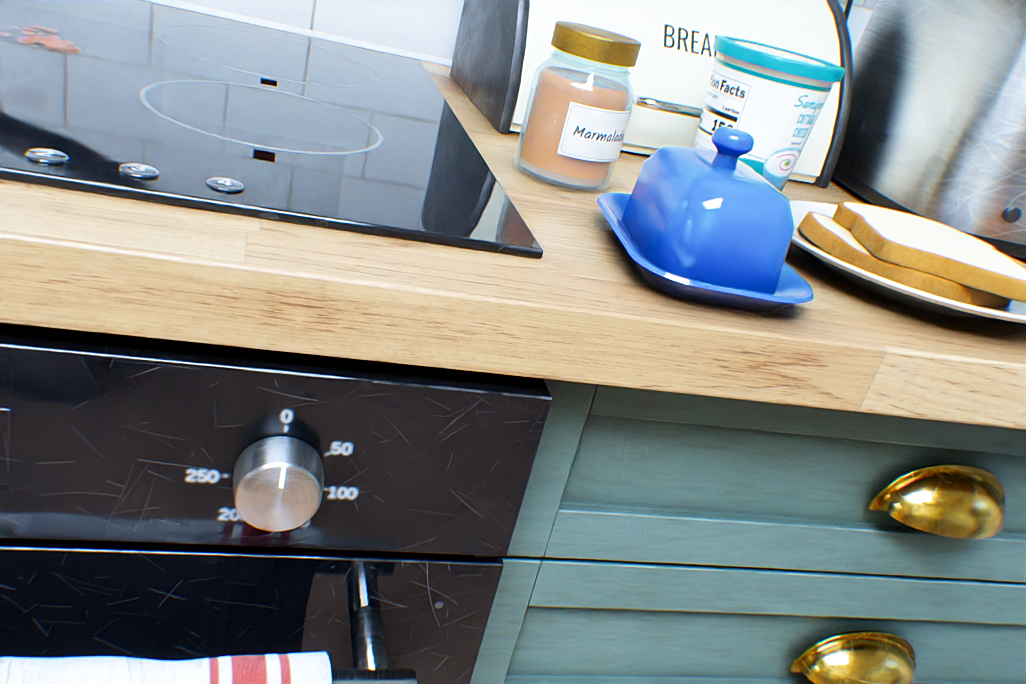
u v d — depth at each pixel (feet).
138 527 1.426
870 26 2.812
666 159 1.706
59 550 1.416
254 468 1.343
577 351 1.454
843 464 1.909
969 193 2.326
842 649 2.104
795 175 2.716
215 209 1.425
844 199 2.669
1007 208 2.320
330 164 1.735
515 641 1.914
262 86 2.167
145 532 1.433
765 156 2.179
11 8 2.259
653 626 2.018
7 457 1.323
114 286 1.247
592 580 1.879
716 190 1.538
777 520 1.928
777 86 2.099
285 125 1.907
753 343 1.519
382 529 1.529
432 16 3.103
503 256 1.558
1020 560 2.127
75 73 1.877
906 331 1.696
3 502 1.357
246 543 1.484
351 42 3.080
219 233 1.356
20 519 1.376
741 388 1.558
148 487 1.397
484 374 1.496
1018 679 2.386
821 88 2.127
